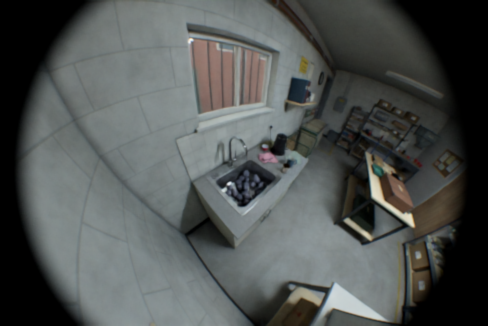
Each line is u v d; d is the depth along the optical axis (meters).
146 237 0.433
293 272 1.025
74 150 0.193
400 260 0.762
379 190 0.922
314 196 1.877
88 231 0.152
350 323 0.188
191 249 1.068
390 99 1.719
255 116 1.054
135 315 0.113
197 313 0.300
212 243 1.288
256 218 0.710
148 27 0.230
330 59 1.704
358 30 0.564
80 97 0.196
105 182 0.326
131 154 0.473
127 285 0.162
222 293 0.764
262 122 1.191
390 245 0.991
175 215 0.972
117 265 0.179
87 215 0.172
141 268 0.260
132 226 0.374
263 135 1.353
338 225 1.429
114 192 0.365
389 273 0.704
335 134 3.387
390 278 0.651
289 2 0.469
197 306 0.346
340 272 0.928
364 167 2.619
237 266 1.098
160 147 0.587
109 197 0.314
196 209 1.177
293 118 1.787
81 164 0.214
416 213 1.109
